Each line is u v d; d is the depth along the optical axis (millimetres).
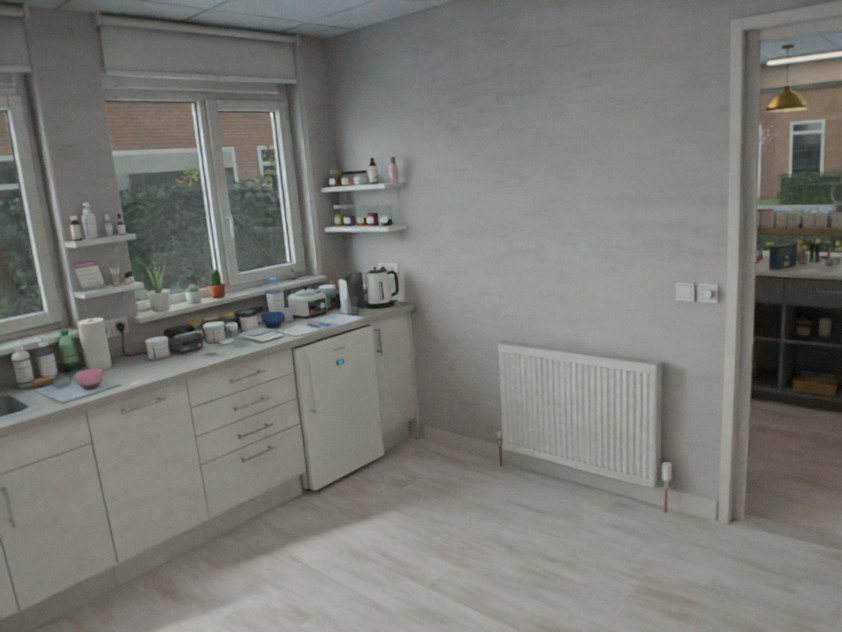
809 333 4220
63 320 3086
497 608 2491
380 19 3611
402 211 3867
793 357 4417
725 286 2726
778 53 5905
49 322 3020
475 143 3419
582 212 3096
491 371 3673
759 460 3492
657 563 2682
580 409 3219
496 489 3428
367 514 3274
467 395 3832
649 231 2897
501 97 3255
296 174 4060
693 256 2789
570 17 2925
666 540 2839
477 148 3417
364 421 3710
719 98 2583
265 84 3849
